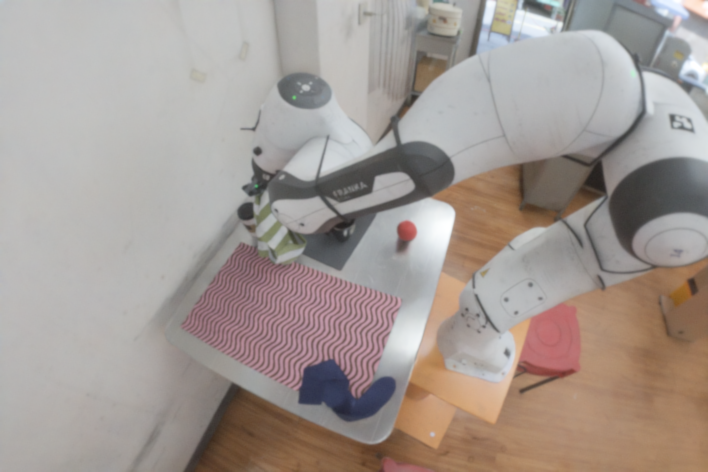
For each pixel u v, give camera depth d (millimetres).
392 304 760
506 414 1173
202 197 758
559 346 937
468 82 218
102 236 483
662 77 183
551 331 978
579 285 323
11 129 260
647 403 1105
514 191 2173
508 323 401
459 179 265
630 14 892
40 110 296
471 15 3001
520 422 1142
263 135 399
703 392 1070
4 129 250
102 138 427
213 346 663
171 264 705
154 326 681
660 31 865
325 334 702
